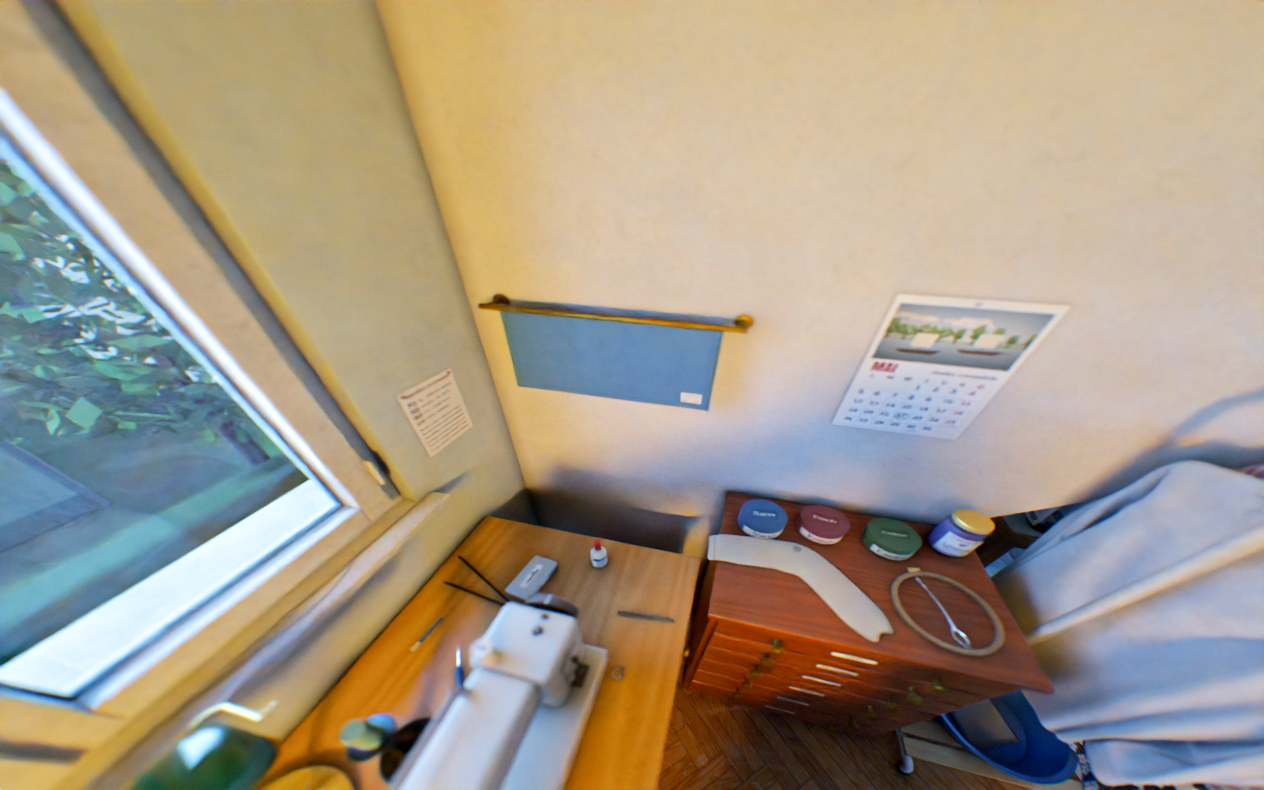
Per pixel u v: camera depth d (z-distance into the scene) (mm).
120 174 364
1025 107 462
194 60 384
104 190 357
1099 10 403
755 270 660
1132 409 676
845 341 710
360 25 518
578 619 830
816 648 764
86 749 429
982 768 1056
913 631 734
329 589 642
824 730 1173
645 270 703
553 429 1072
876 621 742
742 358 783
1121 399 669
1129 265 541
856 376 748
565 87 548
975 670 676
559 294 777
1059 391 684
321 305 550
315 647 665
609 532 1399
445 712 449
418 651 764
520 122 589
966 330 645
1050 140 476
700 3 464
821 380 776
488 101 580
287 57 452
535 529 1047
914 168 522
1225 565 584
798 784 1064
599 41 507
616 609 852
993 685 698
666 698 705
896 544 863
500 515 1183
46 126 322
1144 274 544
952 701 792
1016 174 504
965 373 696
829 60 472
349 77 519
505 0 500
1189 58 411
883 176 536
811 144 530
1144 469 750
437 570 944
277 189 471
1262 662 532
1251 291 531
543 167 625
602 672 715
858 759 1115
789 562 856
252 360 496
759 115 521
